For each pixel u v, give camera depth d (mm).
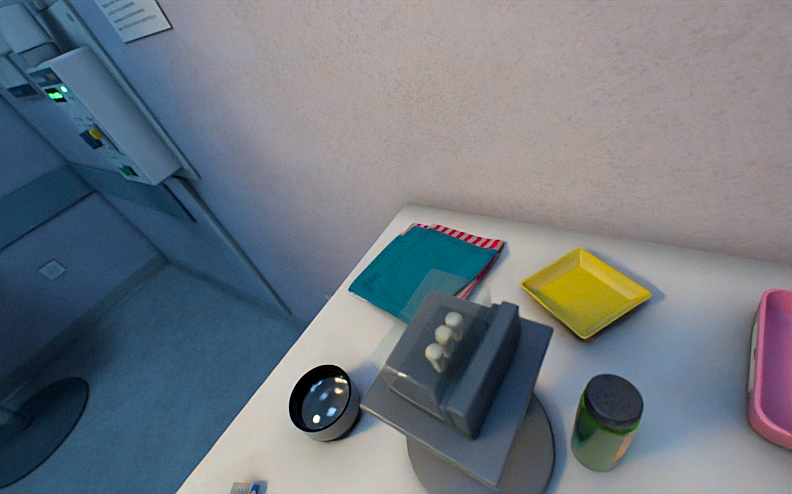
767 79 254
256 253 1213
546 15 298
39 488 1417
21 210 1742
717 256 358
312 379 356
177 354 1736
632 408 201
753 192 307
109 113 822
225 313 1852
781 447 245
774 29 235
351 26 404
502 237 461
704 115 288
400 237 509
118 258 2134
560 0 286
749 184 304
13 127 1672
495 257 437
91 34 742
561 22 295
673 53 271
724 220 335
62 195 1855
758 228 324
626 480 255
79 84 769
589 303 355
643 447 266
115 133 839
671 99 292
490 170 441
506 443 180
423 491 286
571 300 363
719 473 244
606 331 336
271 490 319
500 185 448
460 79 378
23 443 1573
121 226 2112
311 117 554
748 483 237
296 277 1161
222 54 563
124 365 1788
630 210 379
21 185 1734
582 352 328
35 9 764
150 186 1287
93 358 1896
